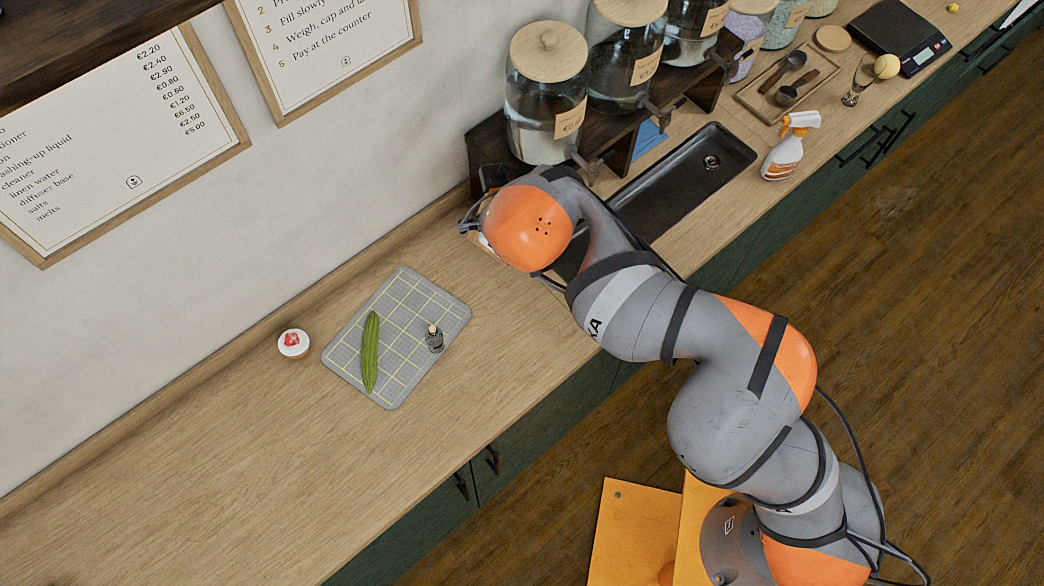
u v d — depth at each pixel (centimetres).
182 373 153.0
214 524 145.3
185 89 102.0
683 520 154.2
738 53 186.8
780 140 189.0
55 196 100.2
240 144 115.6
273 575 141.3
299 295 161.2
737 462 88.3
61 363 126.0
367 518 146.1
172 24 70.0
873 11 205.2
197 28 97.5
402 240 172.7
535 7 145.4
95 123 96.3
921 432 247.5
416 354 161.4
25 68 64.3
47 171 96.6
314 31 110.3
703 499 156.2
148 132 103.0
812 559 106.8
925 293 270.8
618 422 247.7
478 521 232.9
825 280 272.7
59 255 106.9
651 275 96.2
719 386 88.3
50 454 142.3
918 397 252.9
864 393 253.3
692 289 95.0
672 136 189.2
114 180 104.9
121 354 135.1
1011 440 246.7
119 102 96.5
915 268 275.4
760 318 91.6
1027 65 320.7
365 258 167.0
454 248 173.8
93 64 67.5
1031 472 242.0
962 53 219.2
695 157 190.3
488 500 224.7
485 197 116.3
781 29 195.9
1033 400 253.0
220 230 129.1
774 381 87.1
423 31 128.0
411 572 225.9
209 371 156.5
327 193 142.5
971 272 274.9
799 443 98.1
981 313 267.4
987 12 209.9
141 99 98.4
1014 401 252.7
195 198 119.5
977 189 291.5
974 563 229.2
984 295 270.7
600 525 231.6
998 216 286.0
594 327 97.7
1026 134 303.9
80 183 101.4
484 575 225.8
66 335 122.0
